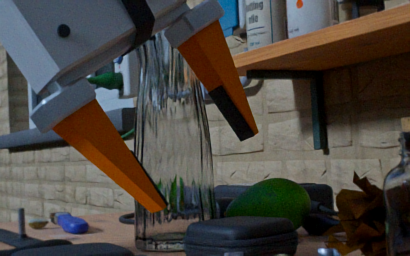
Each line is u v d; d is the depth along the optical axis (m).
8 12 0.311
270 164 1.109
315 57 0.837
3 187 3.000
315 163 1.004
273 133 1.101
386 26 0.652
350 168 0.933
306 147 1.024
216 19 0.363
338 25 0.715
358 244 0.487
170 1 0.344
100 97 2.155
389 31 0.672
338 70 0.953
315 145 0.980
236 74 0.365
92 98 0.320
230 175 1.225
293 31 0.860
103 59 0.333
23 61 0.329
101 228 0.868
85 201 1.971
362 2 0.769
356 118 0.925
